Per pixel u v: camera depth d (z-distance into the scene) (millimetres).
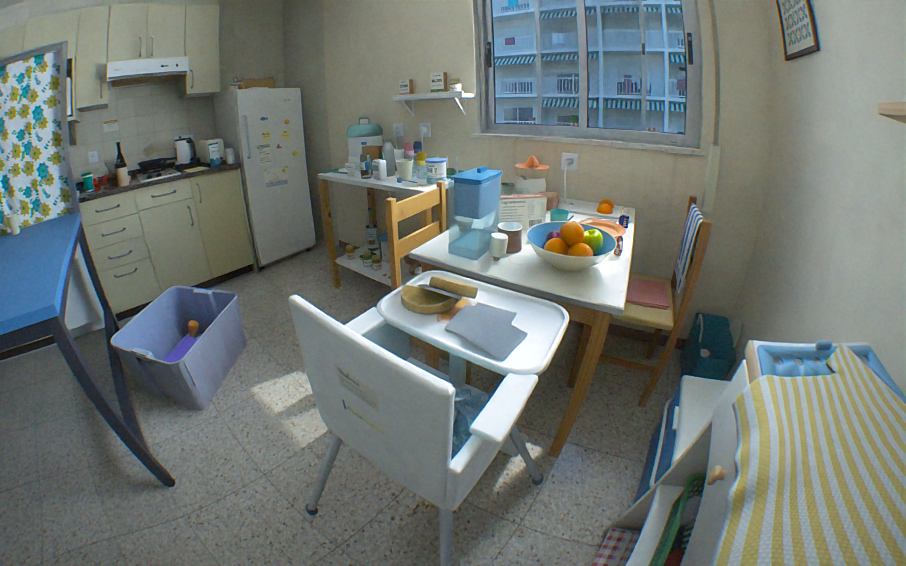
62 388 727
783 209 690
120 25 1410
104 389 903
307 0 2463
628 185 1315
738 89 899
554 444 837
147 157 1979
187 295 1484
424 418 329
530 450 898
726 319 1009
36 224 911
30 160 877
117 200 1442
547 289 750
